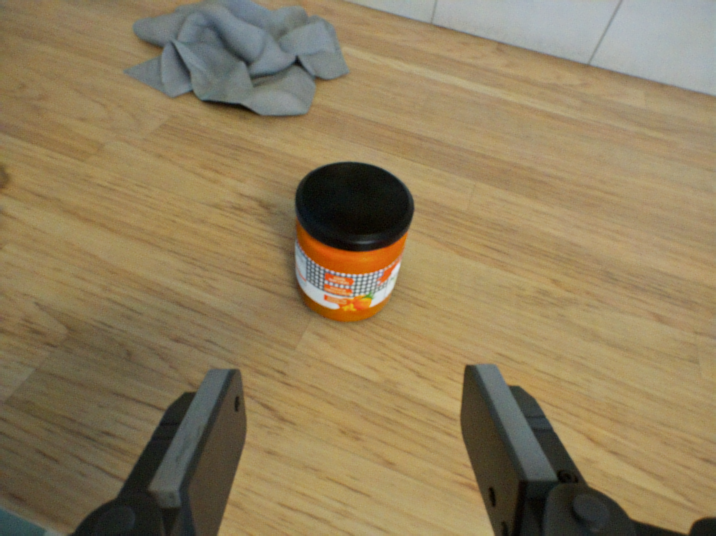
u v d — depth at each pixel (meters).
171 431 0.093
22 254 0.290
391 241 0.231
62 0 0.510
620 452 0.250
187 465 0.080
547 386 0.270
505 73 0.517
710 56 0.506
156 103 0.409
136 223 0.317
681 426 0.264
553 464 0.085
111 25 0.488
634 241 0.360
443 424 0.249
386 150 0.402
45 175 0.337
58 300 0.272
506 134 0.438
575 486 0.074
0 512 0.740
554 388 0.270
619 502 0.233
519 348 0.285
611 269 0.338
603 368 0.283
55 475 0.214
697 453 0.255
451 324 0.291
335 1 0.593
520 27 0.548
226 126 0.399
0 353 0.248
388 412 0.250
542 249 0.343
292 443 0.234
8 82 0.404
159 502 0.076
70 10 0.498
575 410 0.263
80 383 0.242
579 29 0.529
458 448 0.241
